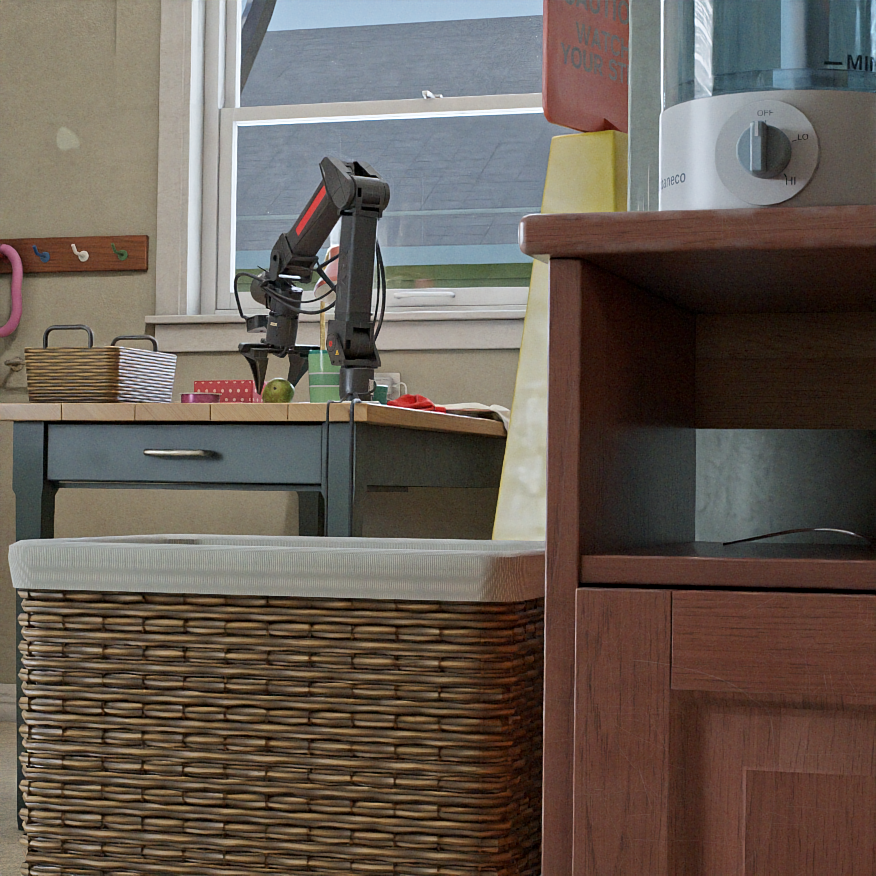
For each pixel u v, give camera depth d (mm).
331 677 1537
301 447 3403
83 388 3516
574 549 1261
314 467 3395
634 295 1420
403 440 3669
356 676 1528
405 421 3522
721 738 1217
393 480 3615
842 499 1657
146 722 1576
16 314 5168
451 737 1509
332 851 1535
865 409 1616
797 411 1632
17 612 3550
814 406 1628
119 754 1585
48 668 1604
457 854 1508
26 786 1611
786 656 1203
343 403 3342
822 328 1628
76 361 3517
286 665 1553
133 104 5146
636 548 1413
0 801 3867
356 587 1524
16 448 3551
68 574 1590
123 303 5138
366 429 3417
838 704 1196
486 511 4840
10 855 3302
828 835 1193
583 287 1270
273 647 1548
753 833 1206
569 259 1267
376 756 1525
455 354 4874
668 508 1546
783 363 1636
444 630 1513
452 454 3963
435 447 3856
